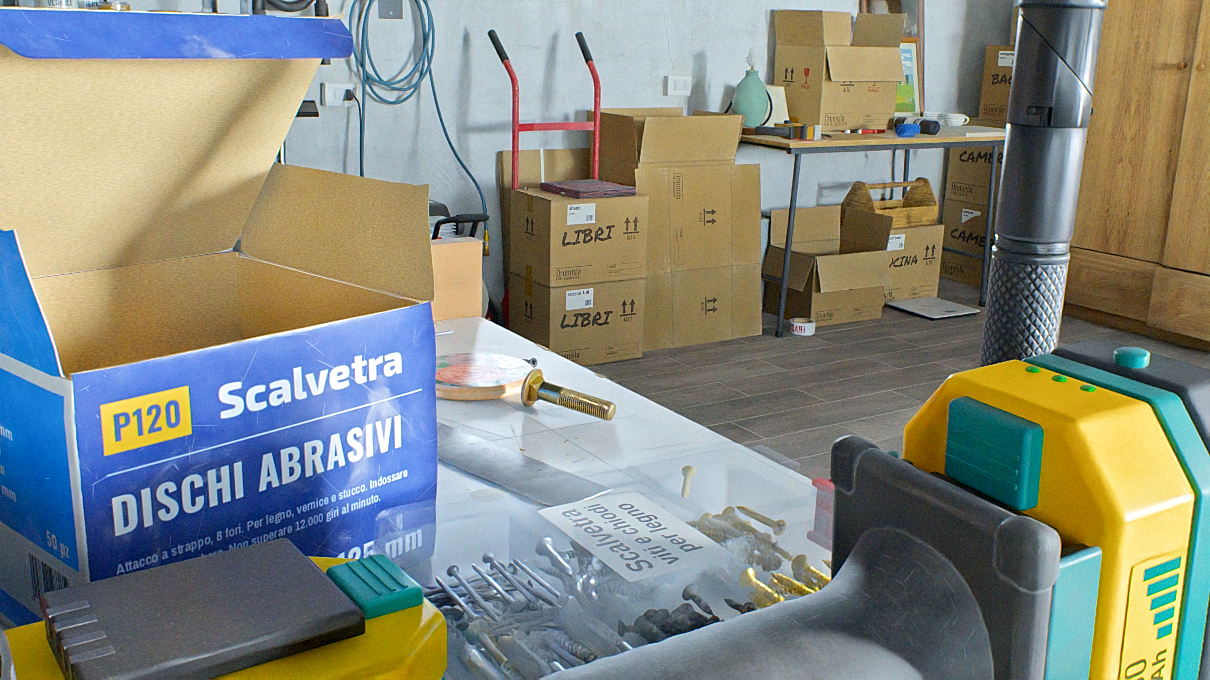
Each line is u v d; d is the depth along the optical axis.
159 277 0.503
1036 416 0.286
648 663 0.263
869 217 4.984
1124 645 0.282
